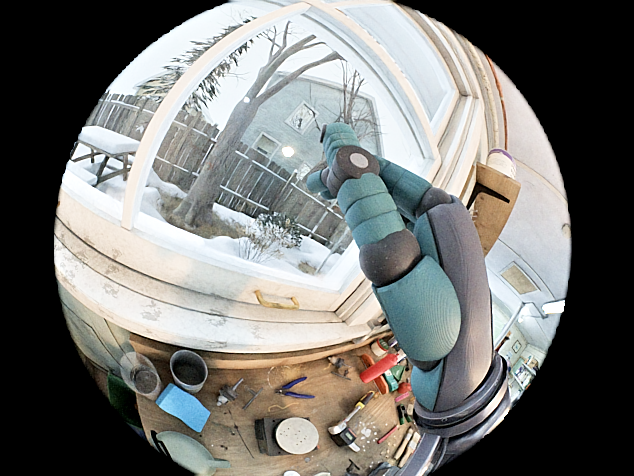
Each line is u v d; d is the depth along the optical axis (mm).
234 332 193
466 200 387
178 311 153
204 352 230
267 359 316
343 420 244
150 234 141
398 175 54
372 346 707
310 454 127
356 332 385
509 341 1084
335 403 322
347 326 390
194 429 74
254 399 238
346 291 386
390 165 57
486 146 380
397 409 339
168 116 81
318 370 432
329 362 491
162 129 87
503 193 260
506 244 817
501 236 850
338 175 51
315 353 422
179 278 179
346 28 62
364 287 381
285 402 270
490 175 276
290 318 299
